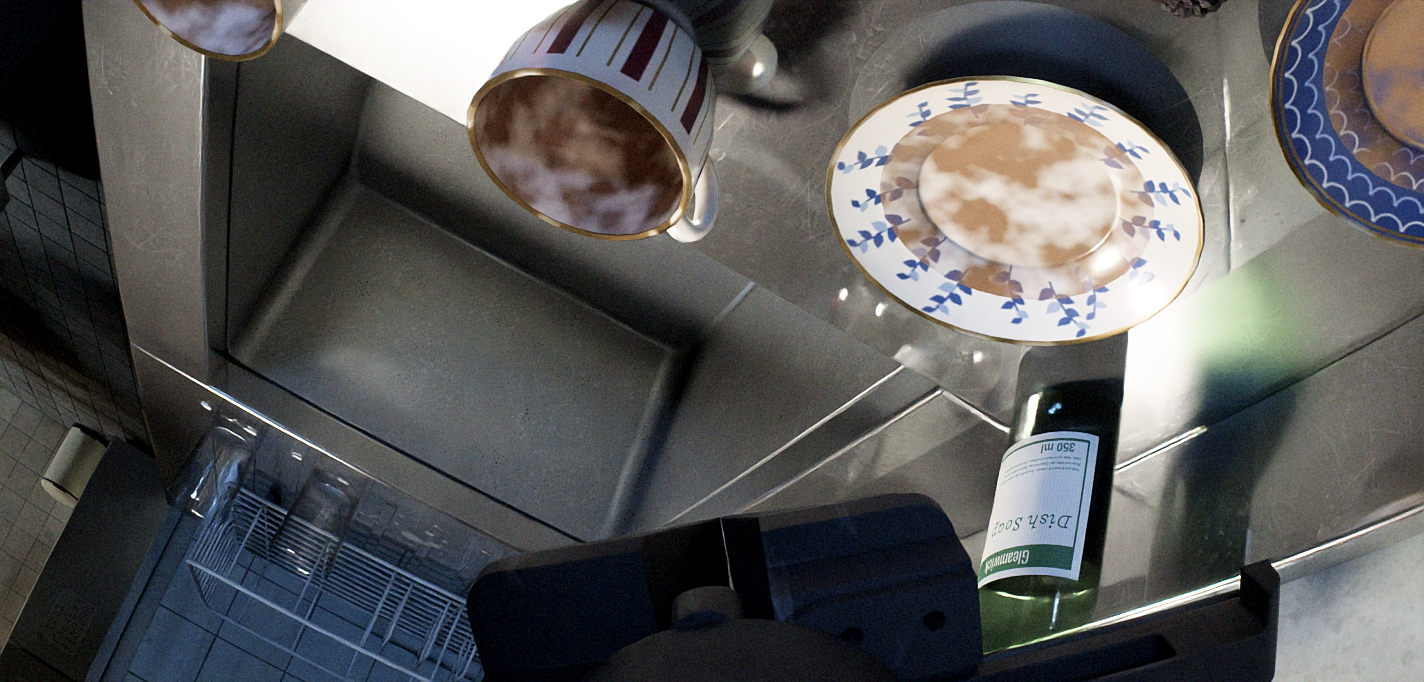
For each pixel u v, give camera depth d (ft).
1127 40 1.043
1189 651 0.451
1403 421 1.123
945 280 1.402
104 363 12.231
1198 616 0.483
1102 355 1.484
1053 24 1.064
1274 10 0.937
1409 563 1.087
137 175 1.987
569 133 1.345
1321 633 1.178
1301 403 1.334
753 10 1.192
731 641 0.416
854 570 0.488
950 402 1.711
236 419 3.003
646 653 0.423
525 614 0.517
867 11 1.139
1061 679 0.481
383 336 3.151
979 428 1.746
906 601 0.465
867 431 1.885
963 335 1.557
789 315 2.660
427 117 2.933
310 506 3.473
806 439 2.153
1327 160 0.996
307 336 3.055
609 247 3.169
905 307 1.430
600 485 3.237
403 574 3.551
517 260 3.388
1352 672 1.092
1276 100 0.950
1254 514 1.326
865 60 1.198
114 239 2.281
